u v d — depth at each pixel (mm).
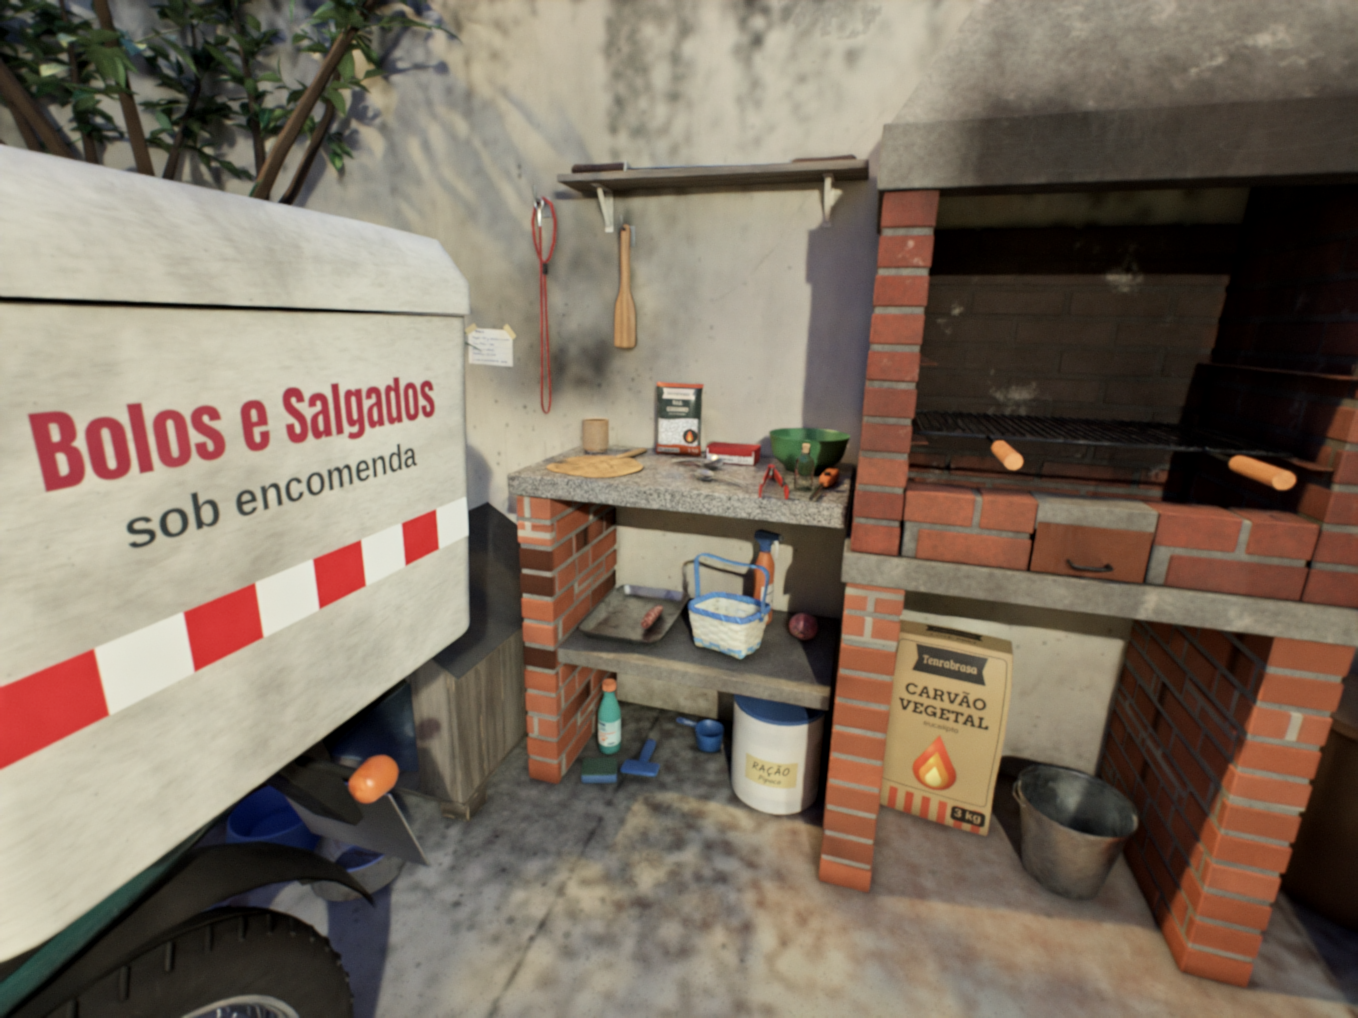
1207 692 1257
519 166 1792
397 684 2057
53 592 320
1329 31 919
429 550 599
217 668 410
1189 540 1073
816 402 1710
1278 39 934
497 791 1697
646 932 1312
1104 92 977
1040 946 1299
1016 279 1458
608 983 1209
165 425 360
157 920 568
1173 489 1468
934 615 1754
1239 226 1321
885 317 1125
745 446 1691
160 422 357
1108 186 1014
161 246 343
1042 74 1011
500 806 1645
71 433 318
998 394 1524
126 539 349
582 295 1828
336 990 799
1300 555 1032
